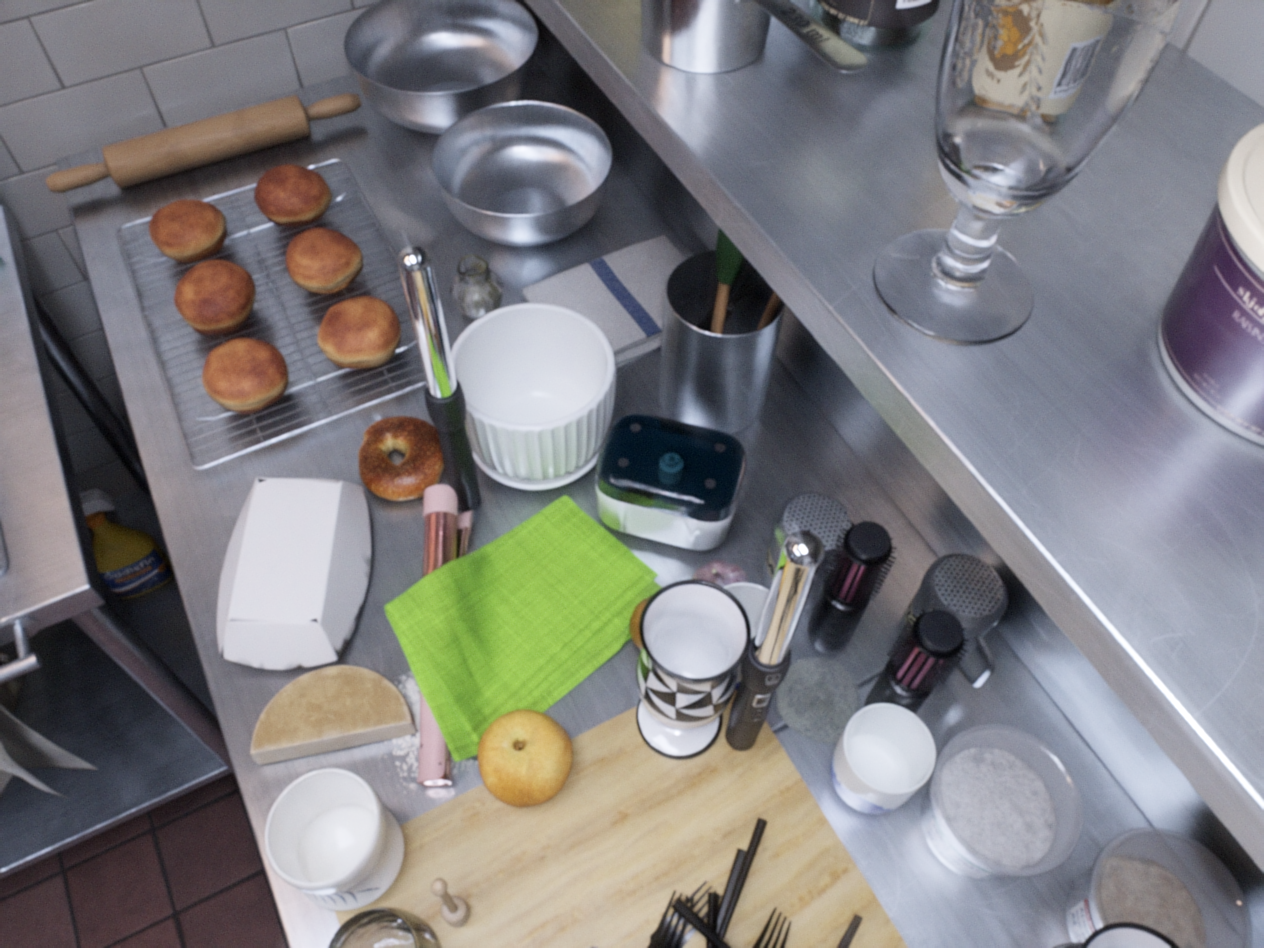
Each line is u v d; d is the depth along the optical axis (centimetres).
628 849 80.1
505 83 124.7
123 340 111.6
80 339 156.1
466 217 114.3
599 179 122.8
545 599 92.9
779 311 98.3
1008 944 76.4
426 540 91.3
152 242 121.1
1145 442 39.1
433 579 87.2
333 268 110.9
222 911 159.1
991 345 42.0
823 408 106.0
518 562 95.2
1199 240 39.0
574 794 82.7
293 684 85.1
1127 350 42.0
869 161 49.1
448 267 119.1
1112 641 34.4
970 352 41.7
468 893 78.0
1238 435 39.4
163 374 106.8
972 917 77.5
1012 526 37.2
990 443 39.0
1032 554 36.7
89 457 175.6
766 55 54.3
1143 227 46.6
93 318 154.4
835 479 101.9
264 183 117.5
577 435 92.2
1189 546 36.3
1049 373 41.1
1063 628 36.7
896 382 40.8
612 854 79.9
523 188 127.2
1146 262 45.2
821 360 102.4
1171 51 55.4
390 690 85.1
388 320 106.0
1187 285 39.3
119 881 161.4
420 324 75.8
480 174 125.7
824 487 101.3
